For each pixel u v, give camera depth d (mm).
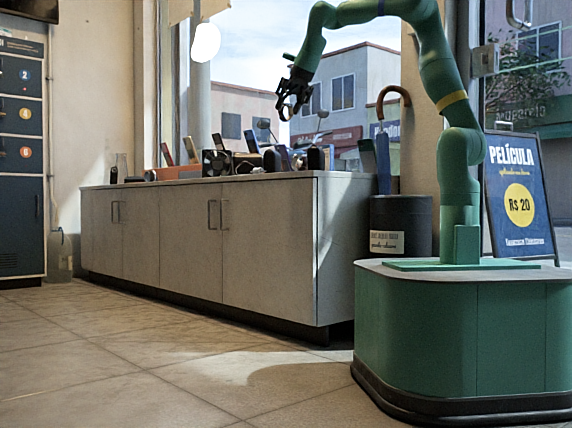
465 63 1779
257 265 1851
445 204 1279
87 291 2758
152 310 2262
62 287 2892
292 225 1707
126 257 2660
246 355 1586
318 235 1648
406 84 1869
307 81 1676
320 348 1663
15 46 2782
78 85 3279
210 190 2067
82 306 2351
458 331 1063
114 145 3437
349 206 1738
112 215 2698
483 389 1074
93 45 3334
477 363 1071
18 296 2607
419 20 1404
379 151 1811
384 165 1796
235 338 1787
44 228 2901
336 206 1698
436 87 1323
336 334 1843
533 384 1092
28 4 3003
